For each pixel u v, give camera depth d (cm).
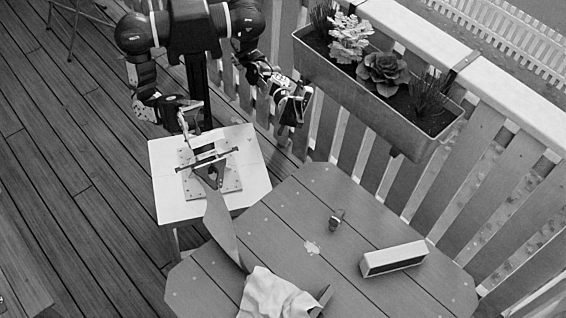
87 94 261.4
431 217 177.3
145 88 125.2
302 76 152.2
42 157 232.6
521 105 122.4
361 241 136.4
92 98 259.7
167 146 183.7
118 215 215.6
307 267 130.4
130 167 232.7
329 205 143.3
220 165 117.3
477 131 136.9
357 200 145.1
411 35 137.3
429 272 131.6
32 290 144.9
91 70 273.5
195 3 116.6
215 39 121.5
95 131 245.3
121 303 190.2
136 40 115.2
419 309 124.6
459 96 135.1
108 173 229.5
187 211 166.5
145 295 193.3
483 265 168.1
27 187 221.0
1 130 241.4
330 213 141.6
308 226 138.4
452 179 156.8
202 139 109.8
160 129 249.0
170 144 184.4
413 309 124.5
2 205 201.2
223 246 127.2
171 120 119.8
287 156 243.6
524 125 120.1
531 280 152.0
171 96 121.3
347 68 143.5
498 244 155.8
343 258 132.7
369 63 136.4
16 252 152.5
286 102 121.3
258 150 185.5
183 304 121.4
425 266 132.7
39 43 288.1
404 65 136.8
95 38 291.8
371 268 124.3
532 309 138.9
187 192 170.3
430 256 134.7
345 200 144.8
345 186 148.0
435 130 130.1
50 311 147.2
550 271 142.8
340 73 138.9
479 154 141.2
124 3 316.3
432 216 176.5
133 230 211.5
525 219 140.1
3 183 232.3
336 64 144.0
